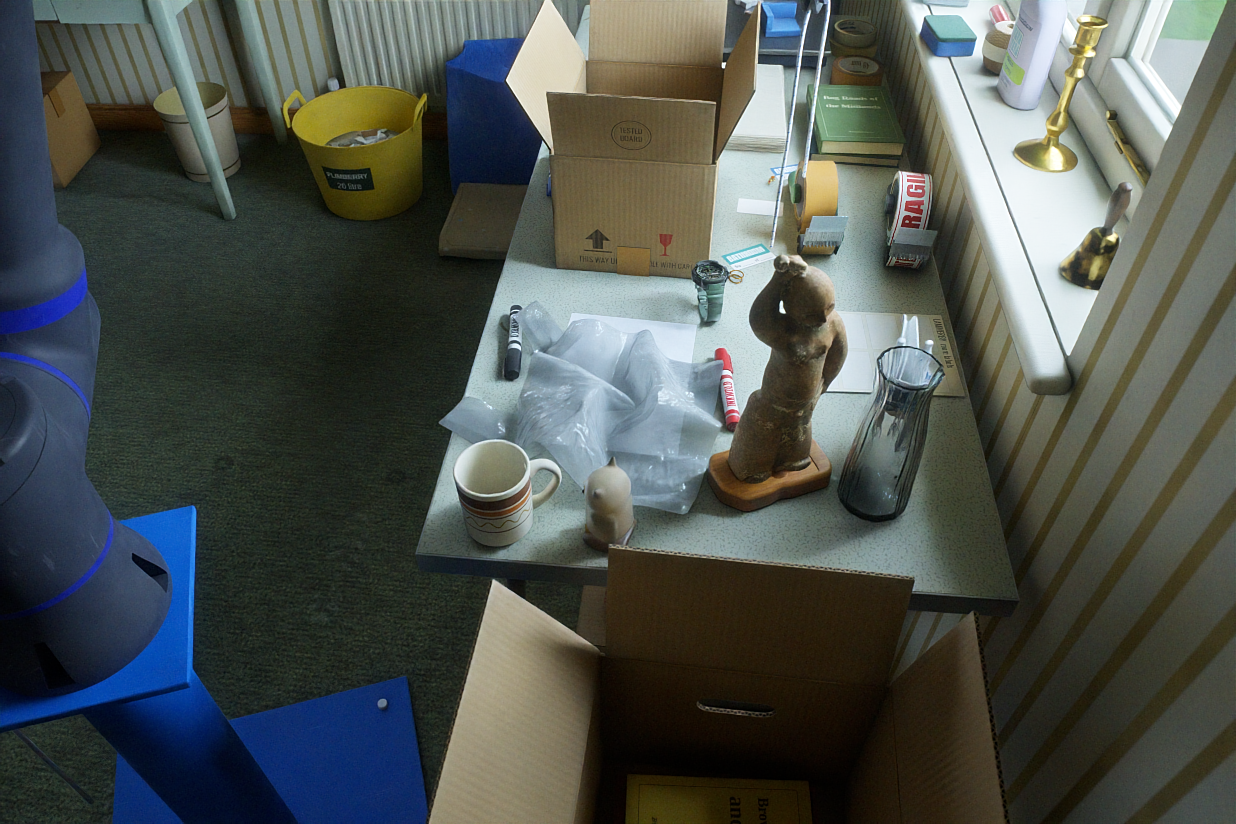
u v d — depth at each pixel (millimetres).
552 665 855
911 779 795
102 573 868
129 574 906
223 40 2994
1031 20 1244
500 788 752
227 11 2920
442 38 2885
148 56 3059
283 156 3106
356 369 2336
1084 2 1663
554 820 779
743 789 1005
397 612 1824
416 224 2801
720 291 1228
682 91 1454
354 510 2010
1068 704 881
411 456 2122
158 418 2215
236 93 3131
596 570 987
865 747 969
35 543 786
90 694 885
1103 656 817
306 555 1924
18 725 866
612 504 944
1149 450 762
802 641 871
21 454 747
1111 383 840
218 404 2249
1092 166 1211
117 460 2118
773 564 829
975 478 1071
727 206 1484
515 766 774
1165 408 740
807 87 1698
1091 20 1104
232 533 1966
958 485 1063
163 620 944
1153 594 738
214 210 2872
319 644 1773
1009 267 1049
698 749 1041
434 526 1027
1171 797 684
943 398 1166
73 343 901
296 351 2387
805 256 1386
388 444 2150
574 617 1815
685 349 1236
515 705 802
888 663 871
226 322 2475
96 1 2362
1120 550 801
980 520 1027
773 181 1538
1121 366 823
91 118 3237
